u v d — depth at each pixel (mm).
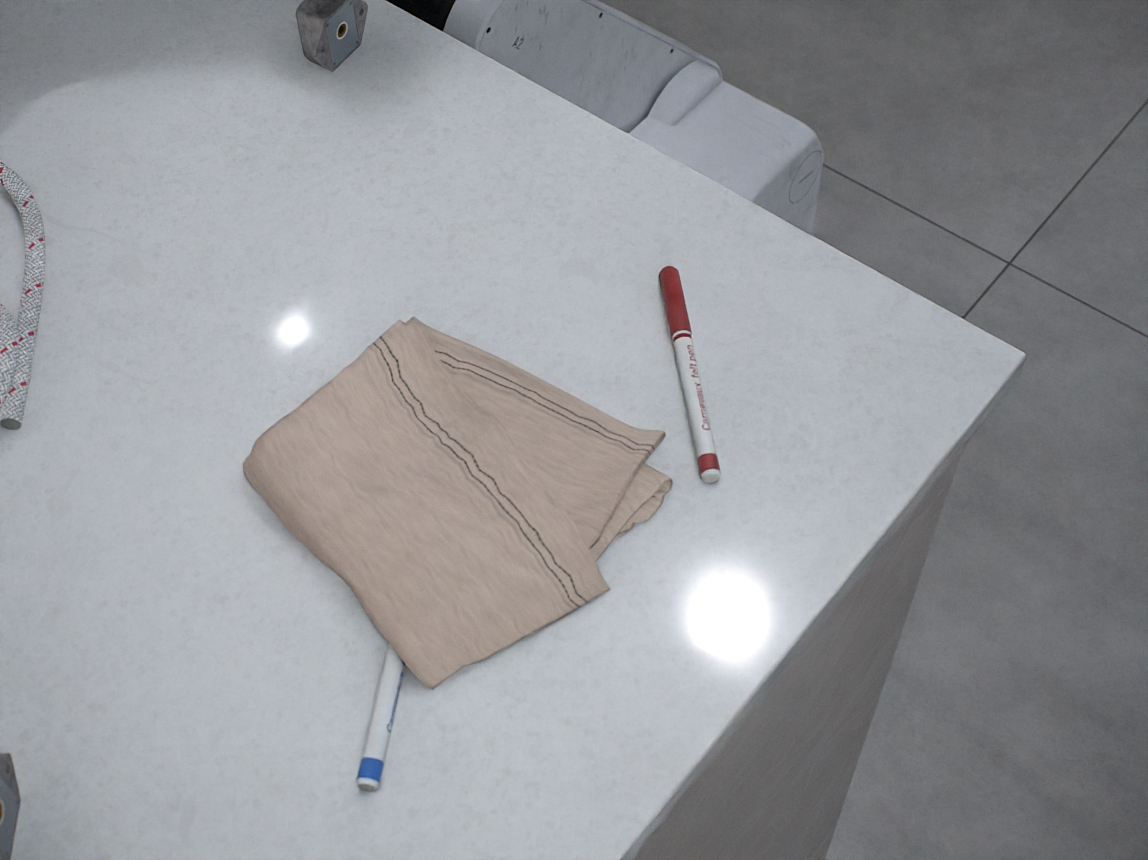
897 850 1627
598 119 946
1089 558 1826
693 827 845
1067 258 2093
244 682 732
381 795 700
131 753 713
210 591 761
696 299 864
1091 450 1914
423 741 714
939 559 1828
